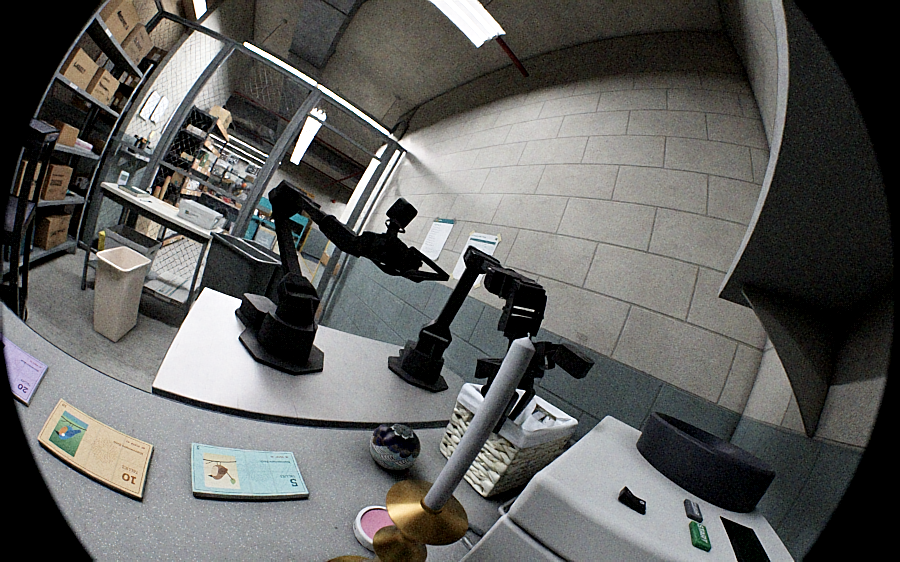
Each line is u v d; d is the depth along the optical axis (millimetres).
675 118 731
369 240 452
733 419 376
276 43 2179
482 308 1192
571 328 869
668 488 131
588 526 94
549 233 1070
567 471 139
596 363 762
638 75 906
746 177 480
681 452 155
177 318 1380
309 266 7693
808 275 107
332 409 408
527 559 104
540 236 1099
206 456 155
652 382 609
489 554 120
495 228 1309
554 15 1154
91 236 598
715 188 581
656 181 770
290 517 160
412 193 2128
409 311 1571
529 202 1206
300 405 367
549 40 1415
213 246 1198
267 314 469
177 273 1958
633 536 75
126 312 776
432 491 109
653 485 136
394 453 300
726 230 537
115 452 64
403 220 472
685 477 136
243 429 234
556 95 1317
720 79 532
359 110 2742
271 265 1350
